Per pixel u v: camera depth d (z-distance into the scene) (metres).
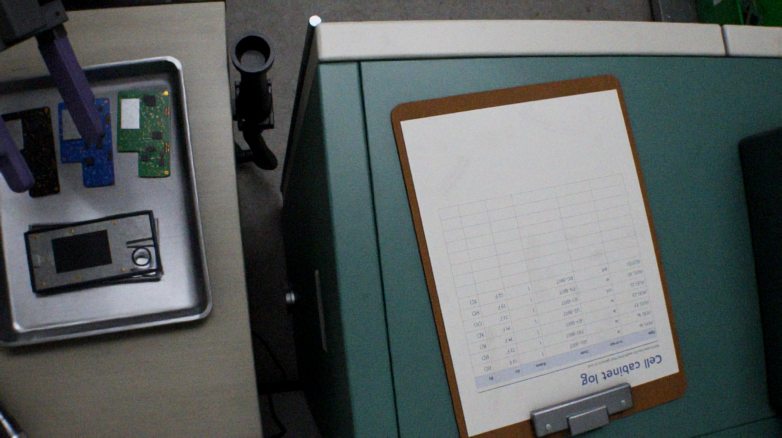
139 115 0.741
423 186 0.560
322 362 0.779
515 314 0.567
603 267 0.590
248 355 0.748
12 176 0.482
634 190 0.605
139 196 0.736
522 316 0.568
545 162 0.587
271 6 1.707
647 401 0.588
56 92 0.725
